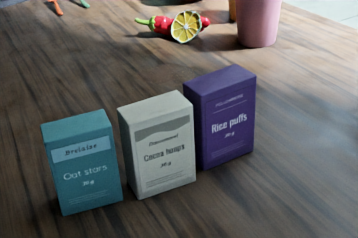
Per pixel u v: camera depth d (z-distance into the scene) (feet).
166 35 2.795
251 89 1.582
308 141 1.722
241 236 1.405
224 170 1.671
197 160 1.701
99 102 2.255
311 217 1.417
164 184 1.611
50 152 1.471
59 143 1.460
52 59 2.803
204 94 1.521
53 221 1.609
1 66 2.855
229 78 1.578
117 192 1.605
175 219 1.513
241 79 1.557
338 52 2.242
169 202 1.584
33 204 1.705
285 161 1.653
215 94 1.535
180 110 1.476
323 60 2.204
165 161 1.561
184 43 2.652
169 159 1.562
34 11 3.674
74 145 1.472
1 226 1.636
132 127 1.457
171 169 1.586
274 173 1.611
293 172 1.598
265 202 1.504
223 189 1.590
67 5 3.650
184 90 1.615
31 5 3.827
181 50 2.581
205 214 1.507
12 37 3.259
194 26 2.605
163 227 1.493
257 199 1.521
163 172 1.583
